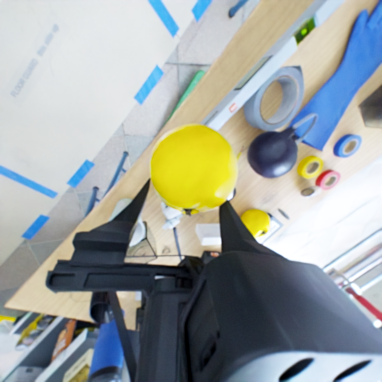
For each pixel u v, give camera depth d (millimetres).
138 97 1022
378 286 2304
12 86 904
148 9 892
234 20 988
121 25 893
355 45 426
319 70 446
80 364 808
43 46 869
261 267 56
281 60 364
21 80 901
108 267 123
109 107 1013
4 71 878
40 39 858
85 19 861
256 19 373
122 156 1077
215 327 53
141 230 419
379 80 495
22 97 927
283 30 392
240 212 591
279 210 612
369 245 2298
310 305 50
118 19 883
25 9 815
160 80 1016
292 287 54
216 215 573
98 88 969
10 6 804
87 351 823
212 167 147
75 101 972
